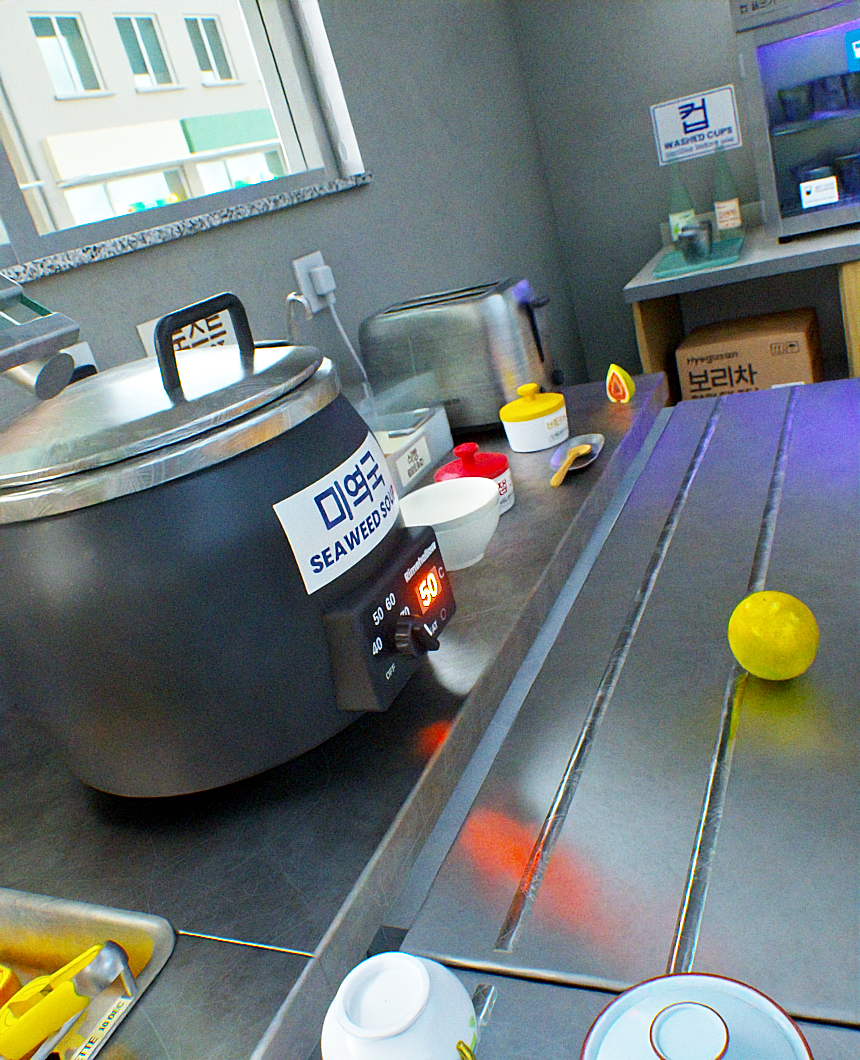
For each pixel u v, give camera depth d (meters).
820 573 0.862
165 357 0.629
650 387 1.381
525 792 0.686
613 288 2.751
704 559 0.947
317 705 0.668
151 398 0.628
